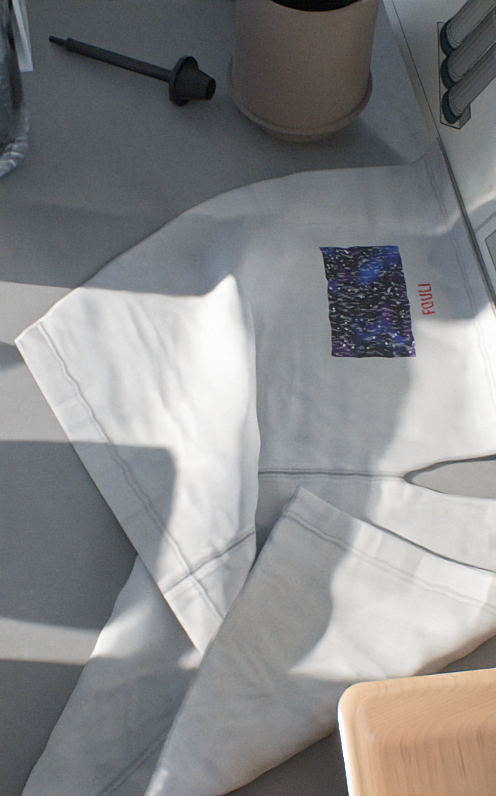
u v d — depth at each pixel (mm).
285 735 430
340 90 558
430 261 563
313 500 490
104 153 597
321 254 562
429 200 580
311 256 558
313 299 550
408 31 611
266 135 606
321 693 440
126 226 572
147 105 615
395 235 571
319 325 542
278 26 516
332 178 589
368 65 567
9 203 578
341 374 528
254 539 474
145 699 445
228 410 498
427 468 507
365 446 509
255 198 581
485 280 531
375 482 500
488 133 542
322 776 438
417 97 598
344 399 522
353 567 477
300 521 484
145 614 456
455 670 460
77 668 457
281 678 445
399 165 596
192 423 504
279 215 574
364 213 578
